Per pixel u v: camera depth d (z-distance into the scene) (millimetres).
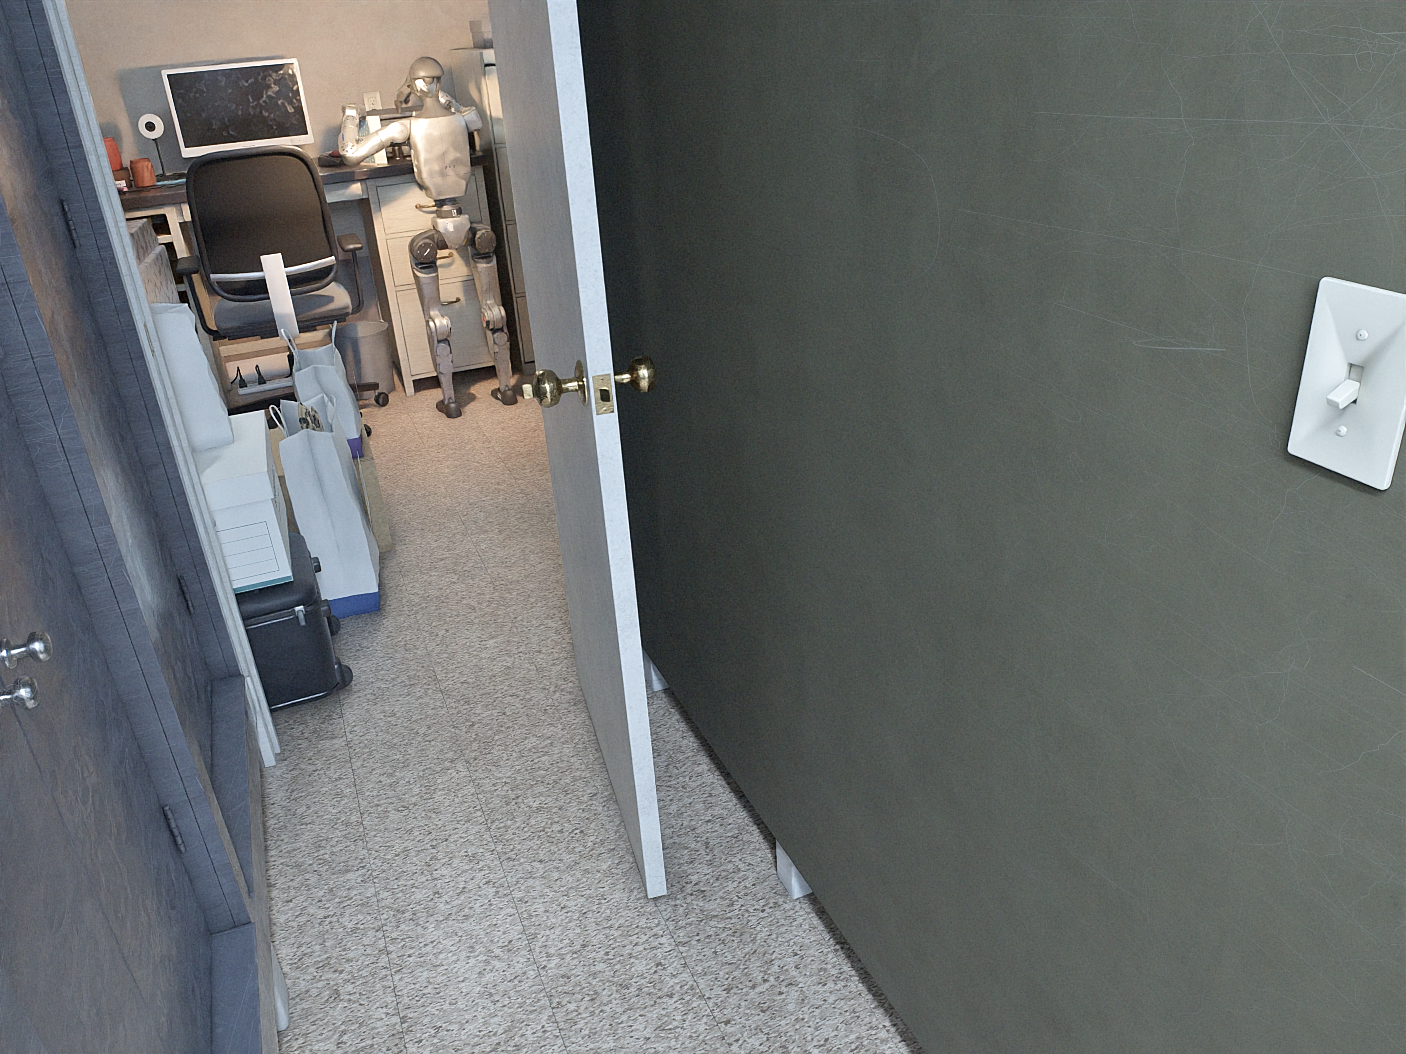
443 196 3823
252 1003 1379
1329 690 680
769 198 1276
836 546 1321
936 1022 1359
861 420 1188
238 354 4719
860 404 1182
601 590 1698
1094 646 896
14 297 1092
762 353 1398
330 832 2054
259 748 2233
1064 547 904
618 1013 1643
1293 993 766
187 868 1435
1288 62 607
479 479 3589
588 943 1773
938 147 941
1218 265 688
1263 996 796
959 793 1170
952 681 1130
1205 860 825
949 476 1047
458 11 4523
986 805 1121
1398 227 569
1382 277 584
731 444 1577
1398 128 556
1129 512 819
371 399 4428
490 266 4058
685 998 1662
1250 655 737
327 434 2617
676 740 2253
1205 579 761
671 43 1446
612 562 1539
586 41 1780
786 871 1830
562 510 2110
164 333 2205
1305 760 711
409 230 4167
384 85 4524
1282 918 761
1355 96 574
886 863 1395
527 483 3534
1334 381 621
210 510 2166
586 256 1343
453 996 1689
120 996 1002
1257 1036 811
